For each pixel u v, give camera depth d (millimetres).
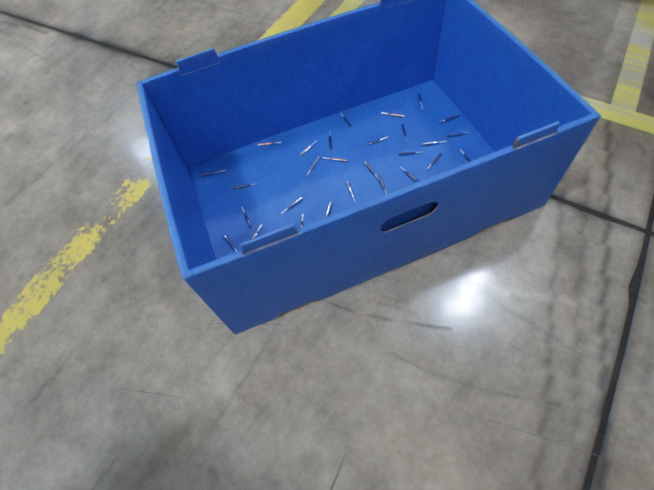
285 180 820
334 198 788
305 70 779
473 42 740
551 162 603
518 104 692
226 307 581
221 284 524
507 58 673
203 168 856
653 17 984
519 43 639
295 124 882
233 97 767
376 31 767
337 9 1105
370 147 843
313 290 642
